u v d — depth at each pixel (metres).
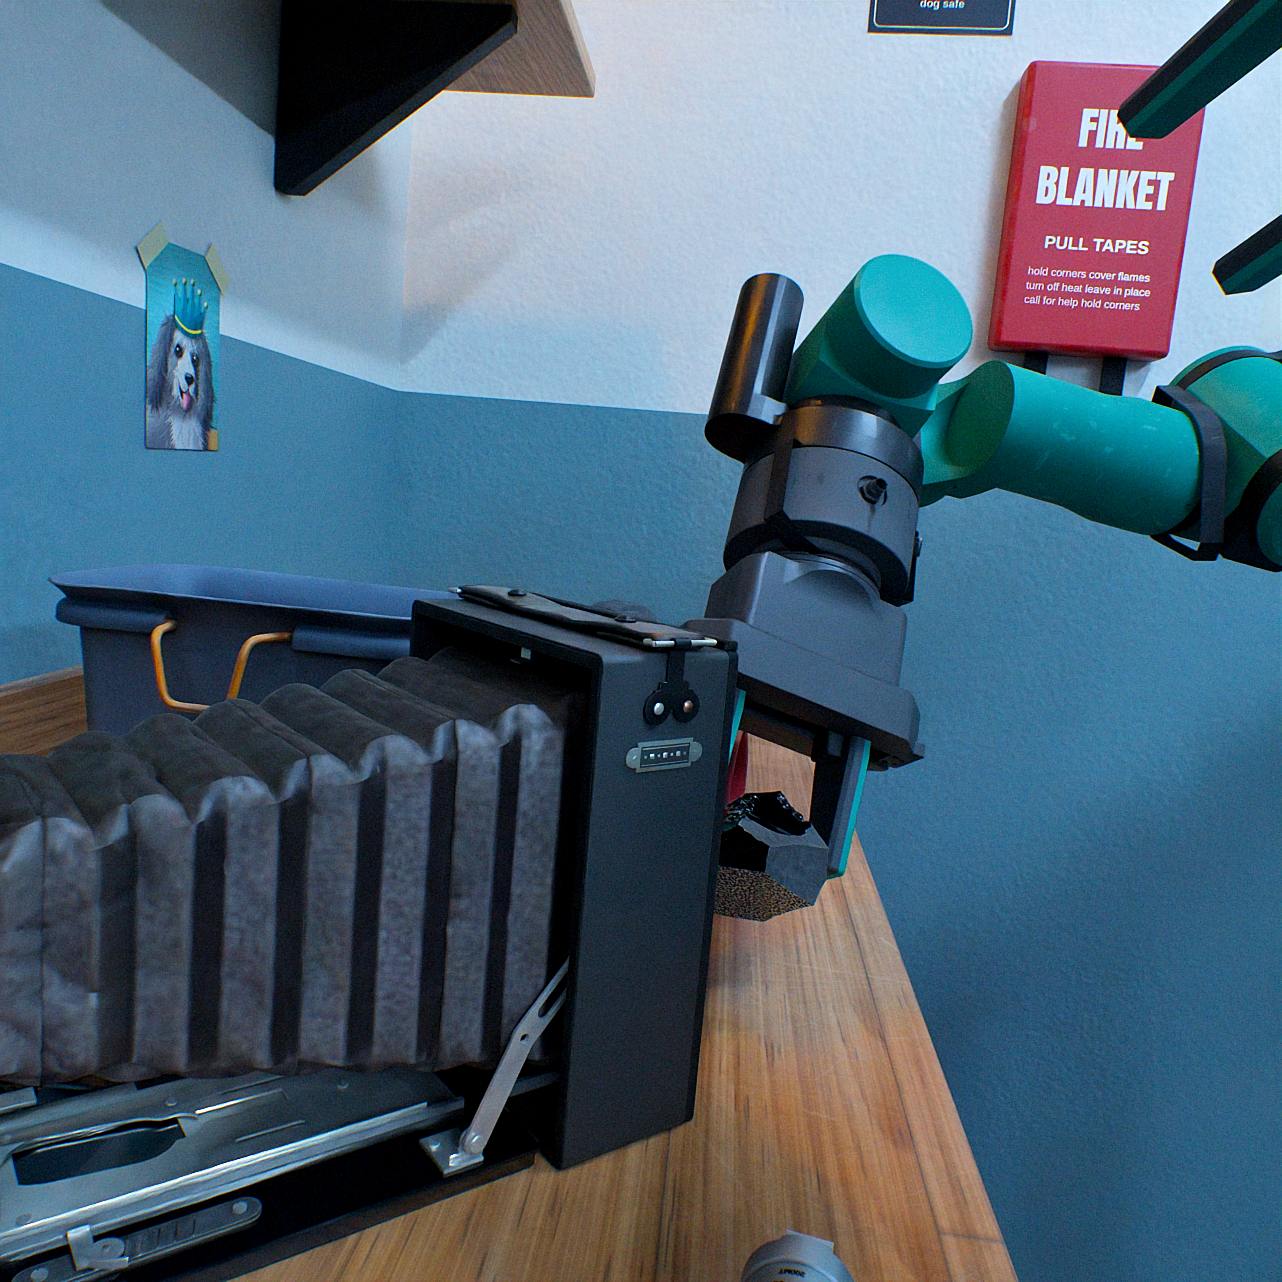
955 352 0.497
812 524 0.466
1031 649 1.185
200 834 0.257
